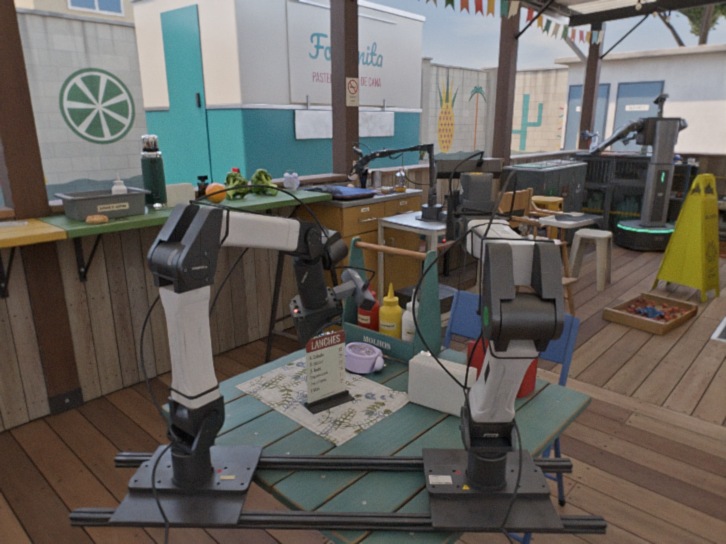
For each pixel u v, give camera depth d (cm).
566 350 155.1
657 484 202.5
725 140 964.3
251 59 519.0
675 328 355.2
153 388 276.8
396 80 700.7
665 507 190.4
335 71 353.8
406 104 726.8
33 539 176.6
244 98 520.6
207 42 532.2
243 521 81.1
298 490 90.3
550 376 288.6
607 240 430.2
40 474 209.2
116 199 227.6
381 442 103.8
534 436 105.6
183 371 81.9
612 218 634.7
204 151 571.9
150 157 241.8
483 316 69.3
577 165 549.3
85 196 237.2
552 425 109.4
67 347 250.2
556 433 107.7
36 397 245.2
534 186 505.6
